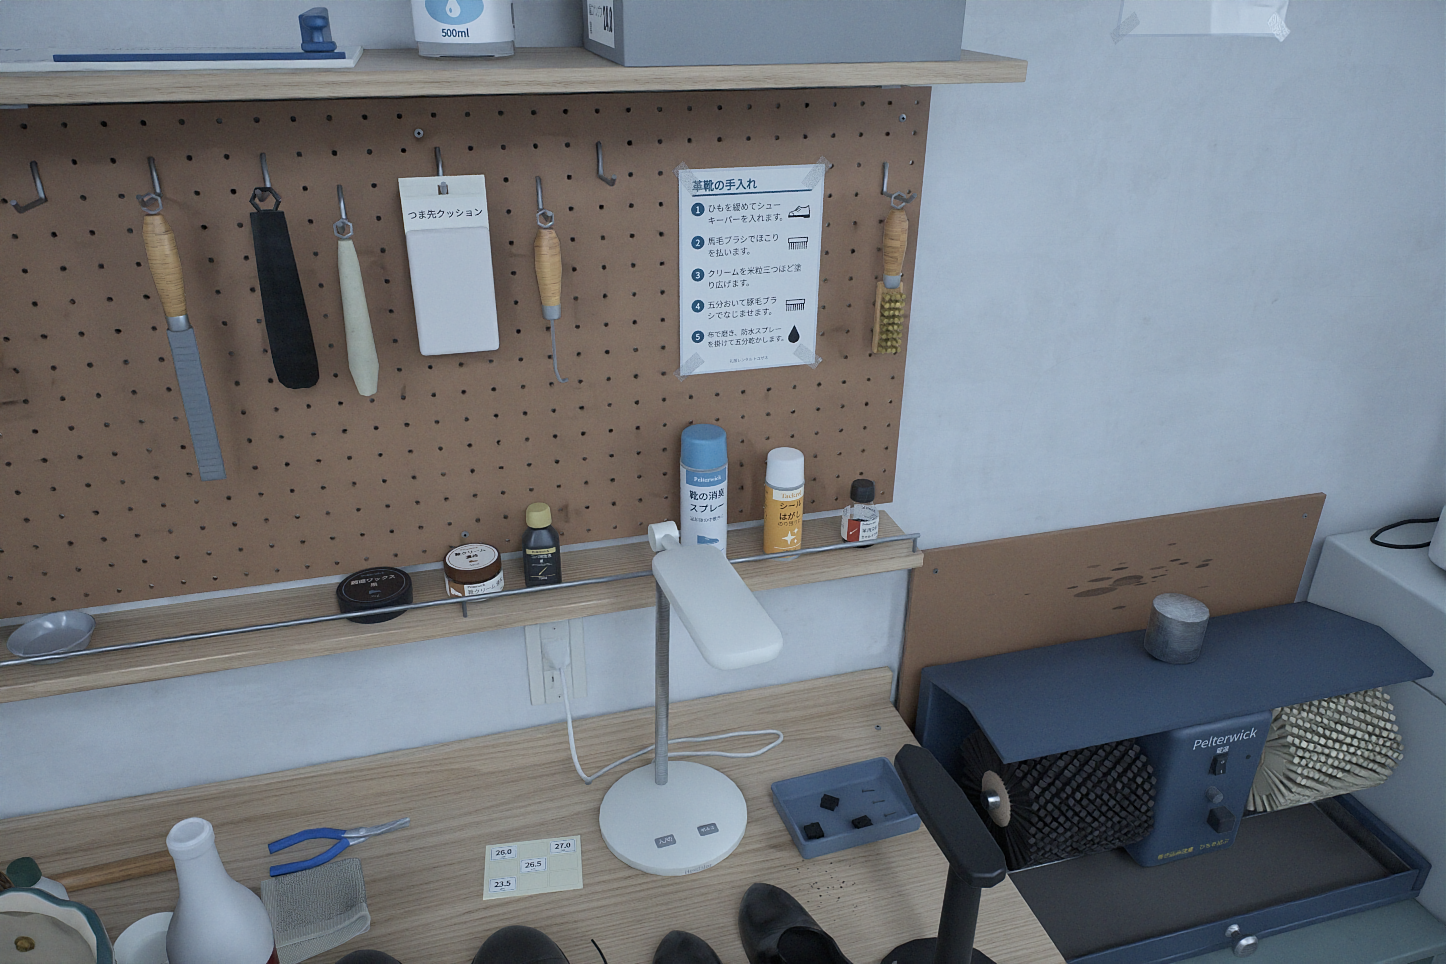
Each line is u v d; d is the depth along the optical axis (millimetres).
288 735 1259
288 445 1082
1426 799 1463
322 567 1151
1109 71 1178
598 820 1255
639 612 1322
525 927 1065
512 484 1171
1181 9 1168
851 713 1437
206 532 1098
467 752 1302
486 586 1142
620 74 839
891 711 1442
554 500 1194
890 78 901
